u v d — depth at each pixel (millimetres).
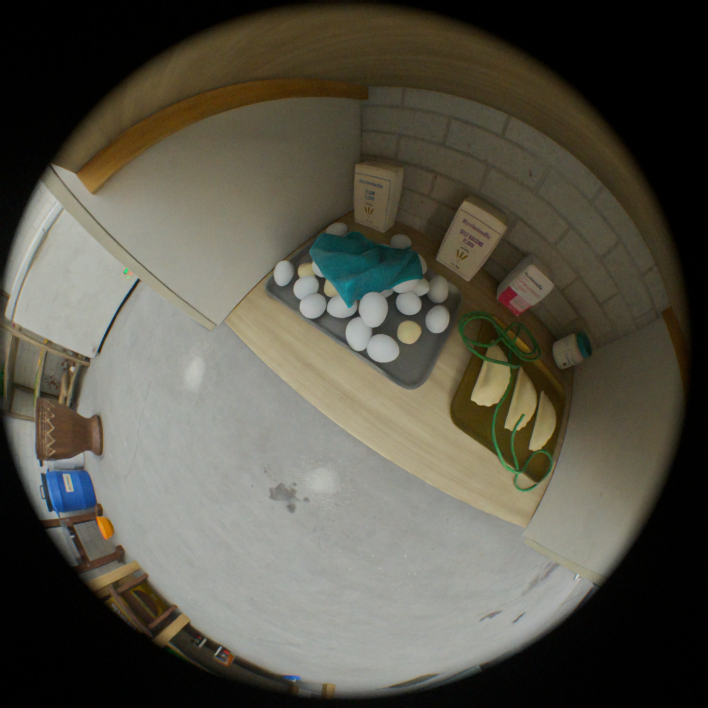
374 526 283
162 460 323
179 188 107
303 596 179
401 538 264
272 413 385
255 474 334
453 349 299
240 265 295
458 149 169
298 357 305
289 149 181
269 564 229
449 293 338
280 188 240
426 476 228
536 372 267
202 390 406
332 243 304
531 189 131
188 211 143
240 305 350
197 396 400
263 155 162
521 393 238
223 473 329
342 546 263
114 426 341
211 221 186
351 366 296
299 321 328
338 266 266
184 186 111
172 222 133
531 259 210
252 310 343
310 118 144
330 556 250
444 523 266
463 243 280
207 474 324
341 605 163
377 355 259
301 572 224
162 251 145
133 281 593
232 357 436
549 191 101
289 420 380
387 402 274
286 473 337
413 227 439
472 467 223
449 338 306
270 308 342
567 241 137
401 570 218
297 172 235
